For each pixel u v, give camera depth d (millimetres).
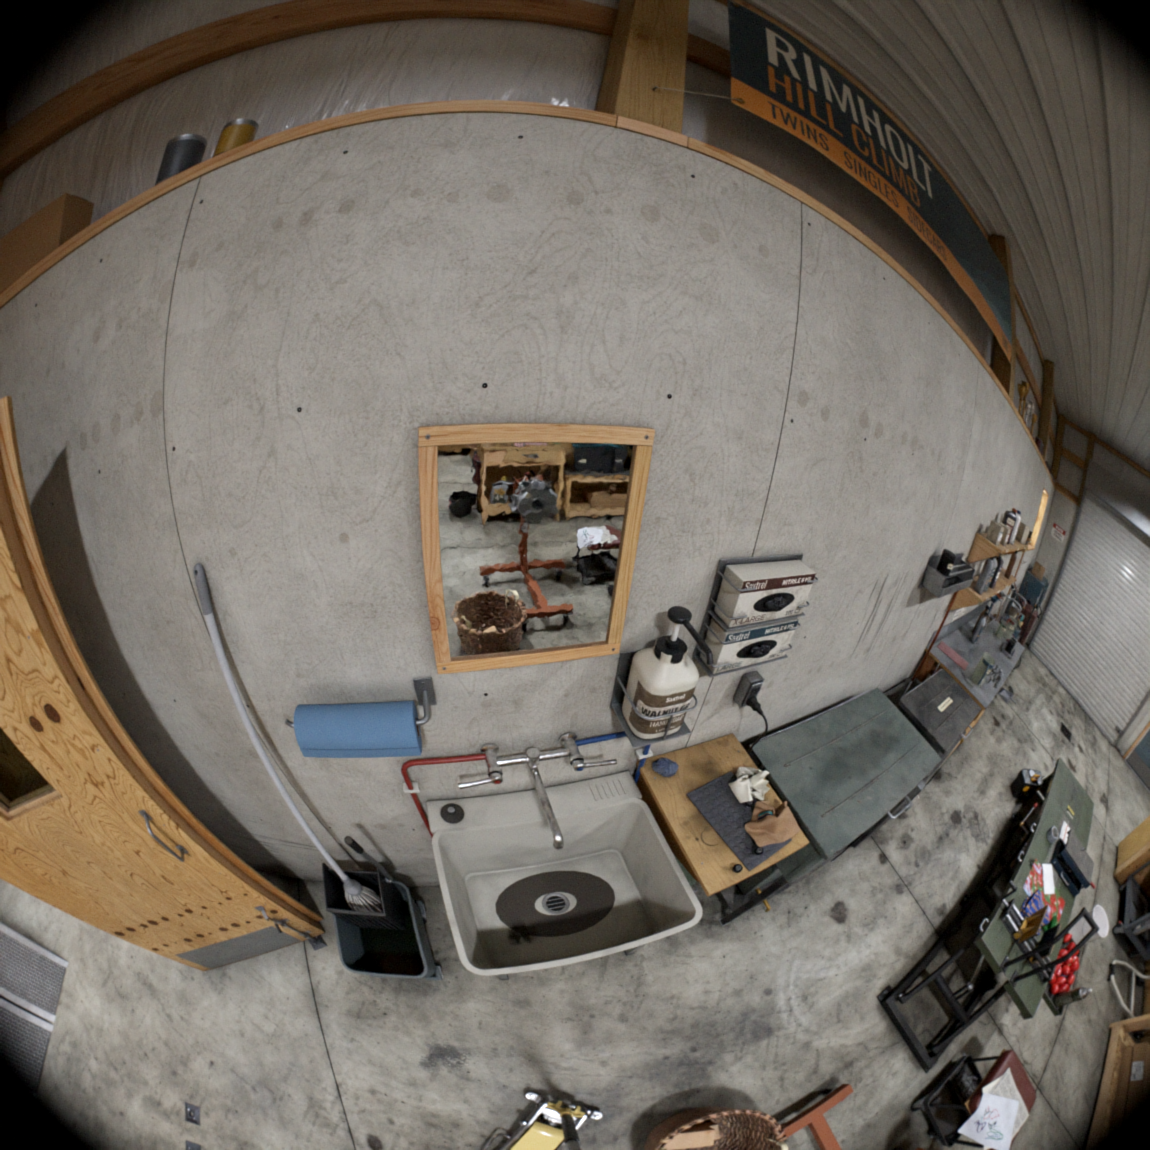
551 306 546
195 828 514
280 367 437
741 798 1049
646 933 936
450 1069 488
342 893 956
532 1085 485
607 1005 939
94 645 387
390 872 1226
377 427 555
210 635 541
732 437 762
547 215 455
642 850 1077
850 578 1131
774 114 338
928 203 486
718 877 842
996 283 718
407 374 531
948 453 1060
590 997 977
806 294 636
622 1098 434
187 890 396
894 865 1412
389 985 827
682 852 947
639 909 1022
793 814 1023
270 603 613
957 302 923
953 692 1462
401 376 529
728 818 1011
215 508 487
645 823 1068
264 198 232
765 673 1200
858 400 812
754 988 951
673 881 901
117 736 319
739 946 1192
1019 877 581
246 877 649
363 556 647
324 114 207
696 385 687
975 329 1038
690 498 802
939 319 753
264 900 673
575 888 1085
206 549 508
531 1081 507
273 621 630
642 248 526
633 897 1065
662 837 999
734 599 883
